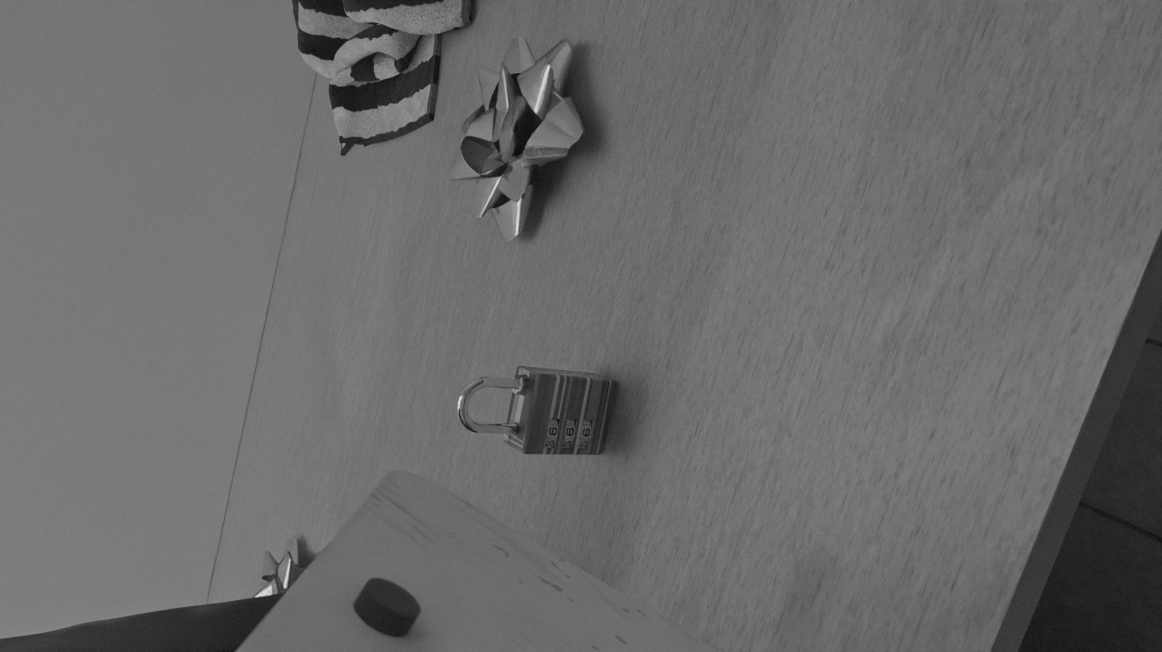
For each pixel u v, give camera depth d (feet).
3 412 2.072
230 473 2.507
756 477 0.681
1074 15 0.509
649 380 0.822
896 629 0.554
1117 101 0.480
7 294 1.998
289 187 2.347
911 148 0.597
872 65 0.637
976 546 0.515
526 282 1.072
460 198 1.299
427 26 1.370
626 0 0.958
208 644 0.810
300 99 2.290
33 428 2.126
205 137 2.167
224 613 0.873
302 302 2.078
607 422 0.863
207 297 2.299
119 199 2.086
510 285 1.110
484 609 0.186
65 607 2.321
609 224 0.923
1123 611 2.441
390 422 1.427
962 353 0.541
